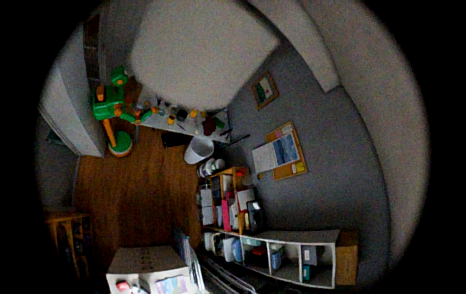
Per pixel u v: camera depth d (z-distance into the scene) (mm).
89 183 1142
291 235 953
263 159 1512
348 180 774
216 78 196
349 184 762
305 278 633
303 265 694
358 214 649
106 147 1435
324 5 199
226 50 152
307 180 1074
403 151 213
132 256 927
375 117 416
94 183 1196
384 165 484
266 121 1582
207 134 1852
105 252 941
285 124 1332
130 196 1499
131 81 2000
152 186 1764
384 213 475
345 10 136
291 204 1162
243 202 1385
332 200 853
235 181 1478
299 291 704
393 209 367
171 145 2080
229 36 133
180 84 190
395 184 332
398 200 294
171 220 1752
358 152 733
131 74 1957
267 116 1577
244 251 1195
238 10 101
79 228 660
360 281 405
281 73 1441
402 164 235
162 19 107
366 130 684
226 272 1122
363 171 683
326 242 608
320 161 998
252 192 1522
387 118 281
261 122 1650
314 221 938
